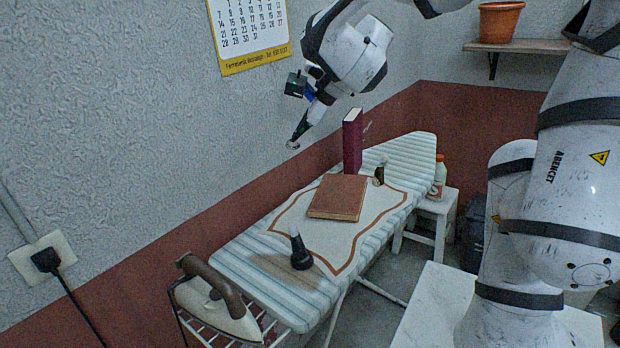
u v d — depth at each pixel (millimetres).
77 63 577
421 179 1137
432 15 483
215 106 821
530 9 1339
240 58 834
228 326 690
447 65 1643
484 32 1336
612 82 315
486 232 513
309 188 1147
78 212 643
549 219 356
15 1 495
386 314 1660
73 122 596
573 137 349
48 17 530
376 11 1265
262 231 969
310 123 790
